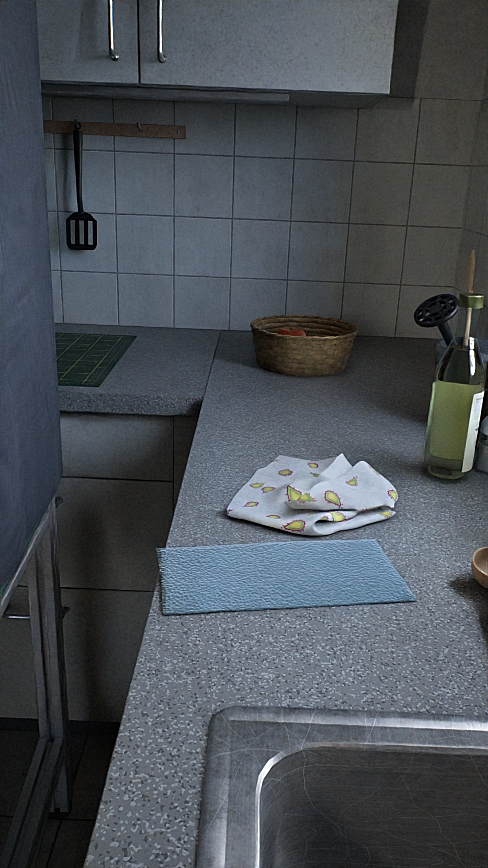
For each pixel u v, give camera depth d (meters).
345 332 1.632
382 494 0.911
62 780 1.486
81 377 1.443
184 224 1.837
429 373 1.586
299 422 1.243
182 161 1.784
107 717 1.653
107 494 1.454
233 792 0.497
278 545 0.825
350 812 0.560
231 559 0.791
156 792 0.498
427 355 1.744
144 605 1.545
